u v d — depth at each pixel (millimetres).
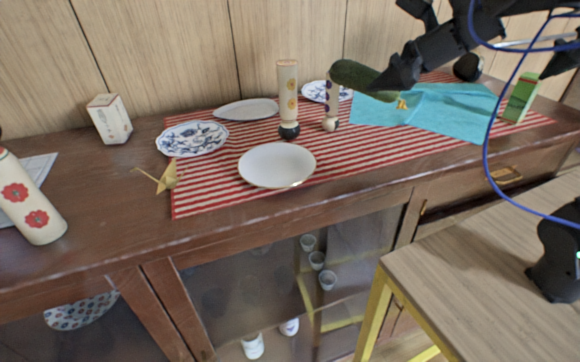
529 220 543
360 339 665
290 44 811
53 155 631
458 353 374
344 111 768
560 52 566
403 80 456
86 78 691
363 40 880
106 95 643
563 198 587
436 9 904
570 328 393
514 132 669
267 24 760
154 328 559
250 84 838
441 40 438
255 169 562
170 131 670
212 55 758
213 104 834
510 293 433
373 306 556
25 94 668
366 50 903
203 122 697
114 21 647
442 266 470
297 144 647
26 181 398
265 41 783
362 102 802
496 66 1135
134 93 746
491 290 437
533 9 340
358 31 858
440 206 707
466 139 645
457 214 717
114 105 632
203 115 764
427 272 463
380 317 582
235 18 726
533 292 433
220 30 730
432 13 446
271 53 807
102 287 452
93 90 710
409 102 791
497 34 411
